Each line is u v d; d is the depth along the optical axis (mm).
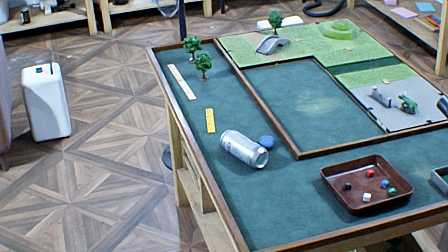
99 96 3804
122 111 3624
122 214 2801
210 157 1823
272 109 2047
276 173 1737
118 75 4043
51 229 2725
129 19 4919
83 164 3166
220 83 2226
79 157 3225
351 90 2092
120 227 2722
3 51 3424
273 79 2233
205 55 2214
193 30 4636
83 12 4679
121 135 3394
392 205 1578
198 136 1927
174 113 2051
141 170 3096
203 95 2155
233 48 2434
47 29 4858
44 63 4286
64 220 2778
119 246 2613
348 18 2660
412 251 2164
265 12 4890
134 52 4347
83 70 4143
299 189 1668
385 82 2125
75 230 2714
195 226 2706
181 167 2717
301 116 1999
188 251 2568
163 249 2586
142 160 3173
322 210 1585
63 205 2875
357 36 2487
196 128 1968
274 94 2135
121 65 4175
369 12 4809
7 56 4444
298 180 1703
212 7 5047
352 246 1594
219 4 5100
